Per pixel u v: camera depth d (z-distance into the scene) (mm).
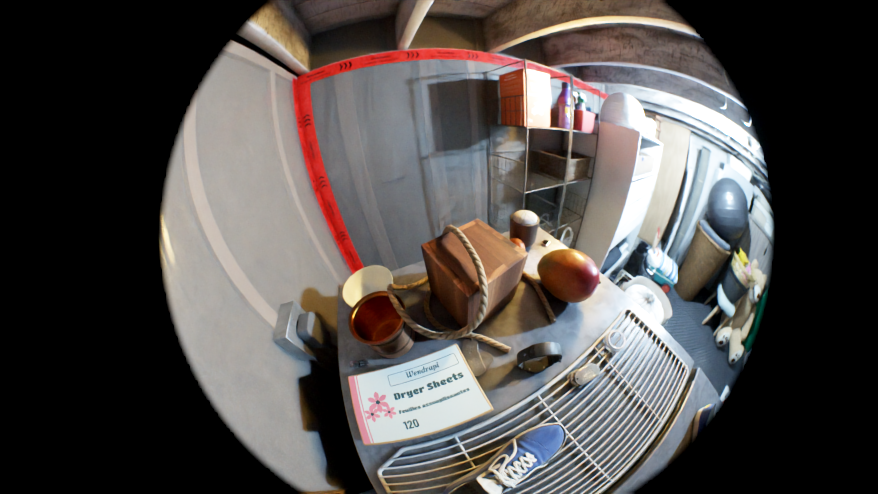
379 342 224
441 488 78
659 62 220
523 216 469
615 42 342
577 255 327
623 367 195
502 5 378
